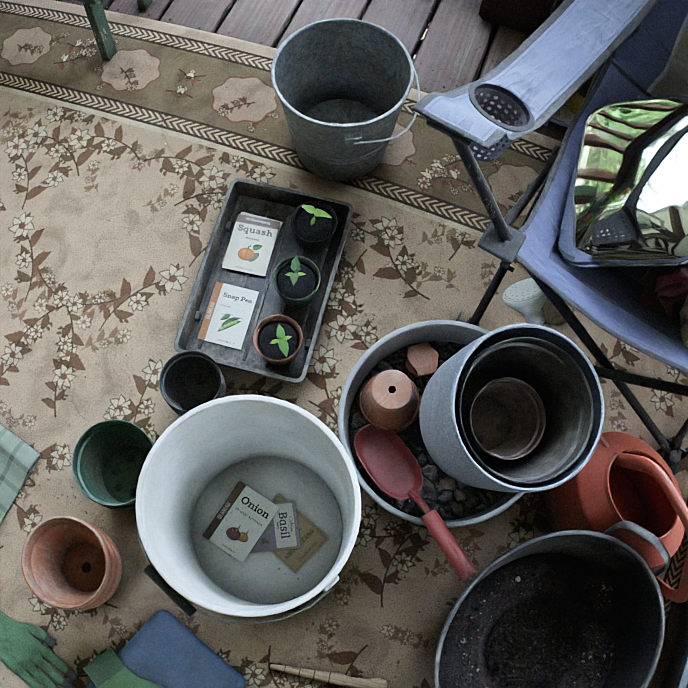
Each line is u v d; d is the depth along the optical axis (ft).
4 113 5.440
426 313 5.012
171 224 5.164
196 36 5.651
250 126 5.402
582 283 3.849
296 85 5.036
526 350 3.715
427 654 4.385
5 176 5.275
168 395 4.465
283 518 4.563
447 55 5.651
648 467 3.646
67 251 5.101
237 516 4.550
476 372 4.100
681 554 4.568
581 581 4.094
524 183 5.307
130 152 5.334
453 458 3.588
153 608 4.433
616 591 3.935
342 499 4.229
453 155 5.359
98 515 4.589
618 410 4.842
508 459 3.758
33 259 5.083
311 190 5.256
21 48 5.637
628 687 3.647
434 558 4.558
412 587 4.506
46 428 4.741
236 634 4.402
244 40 5.664
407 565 4.543
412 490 4.070
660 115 3.748
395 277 5.079
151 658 4.235
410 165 5.325
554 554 4.149
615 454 3.960
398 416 4.158
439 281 5.078
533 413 3.907
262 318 4.964
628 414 4.836
